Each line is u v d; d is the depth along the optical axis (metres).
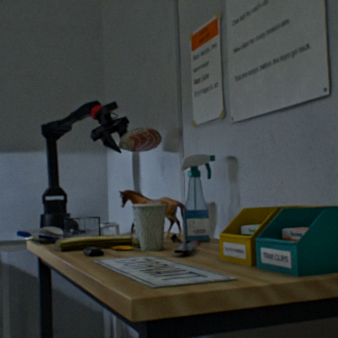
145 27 2.133
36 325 2.567
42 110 2.637
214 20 1.544
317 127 1.112
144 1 2.139
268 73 1.275
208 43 1.584
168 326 0.726
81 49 2.725
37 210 2.600
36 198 2.602
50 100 2.654
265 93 1.289
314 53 1.108
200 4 1.642
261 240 0.896
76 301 2.642
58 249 1.346
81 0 2.740
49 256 1.323
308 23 1.125
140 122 2.214
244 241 0.956
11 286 2.536
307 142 1.145
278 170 1.252
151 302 0.688
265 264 0.891
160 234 1.274
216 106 1.542
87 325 2.654
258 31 1.314
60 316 2.610
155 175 2.052
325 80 1.076
